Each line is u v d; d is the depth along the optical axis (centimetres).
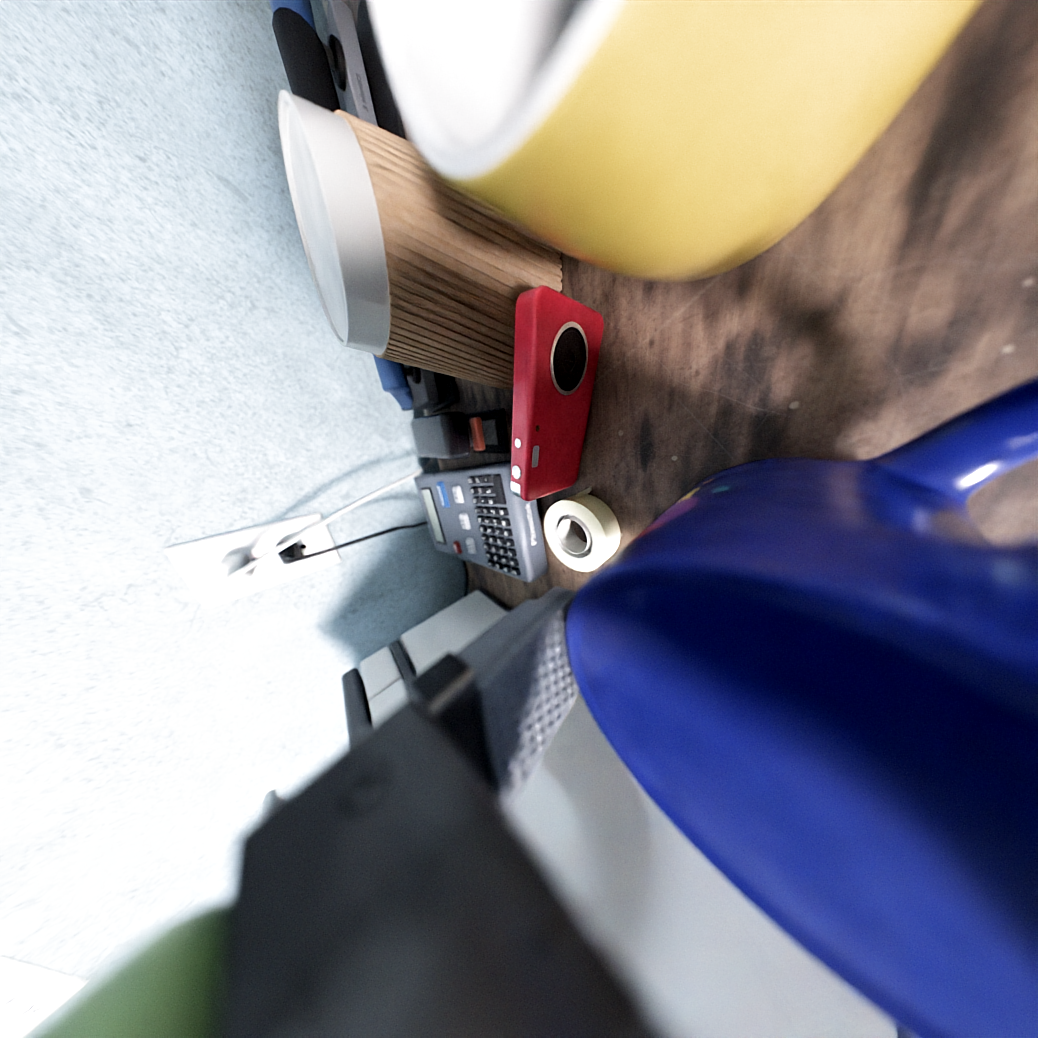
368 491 31.2
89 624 19.2
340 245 8.3
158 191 18.5
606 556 15.0
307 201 9.7
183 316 20.0
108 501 19.0
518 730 5.4
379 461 31.5
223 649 24.4
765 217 5.2
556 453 13.8
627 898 10.9
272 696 27.6
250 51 20.3
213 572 22.9
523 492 13.3
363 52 18.5
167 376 19.9
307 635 29.0
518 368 10.8
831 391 7.9
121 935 22.7
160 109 18.0
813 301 7.7
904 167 6.1
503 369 15.4
